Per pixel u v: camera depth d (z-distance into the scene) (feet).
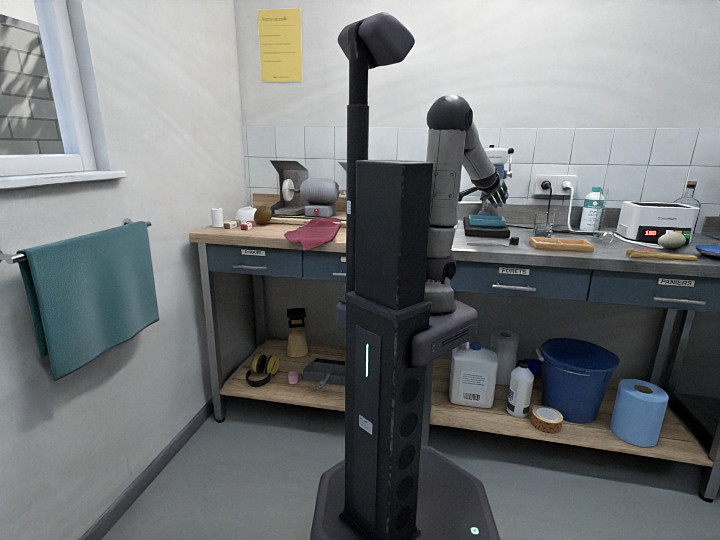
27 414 3.618
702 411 5.993
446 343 3.167
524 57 5.817
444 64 6.035
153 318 4.671
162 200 5.079
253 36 6.452
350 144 3.180
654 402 5.003
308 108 6.592
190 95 5.479
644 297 4.615
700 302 4.387
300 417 6.487
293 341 7.116
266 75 6.564
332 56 6.305
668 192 5.931
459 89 6.088
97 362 4.299
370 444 3.306
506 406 5.925
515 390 5.604
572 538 4.615
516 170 6.234
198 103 5.661
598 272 4.634
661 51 5.504
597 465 5.656
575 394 5.443
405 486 3.397
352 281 3.489
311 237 5.172
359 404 3.315
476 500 4.027
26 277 3.324
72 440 4.086
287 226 5.904
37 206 3.557
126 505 4.849
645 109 5.715
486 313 6.967
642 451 5.139
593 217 5.816
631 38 5.526
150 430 5.194
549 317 6.776
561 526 4.752
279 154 6.886
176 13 5.114
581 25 5.590
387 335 2.926
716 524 4.855
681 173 5.836
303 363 6.962
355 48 2.976
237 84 6.641
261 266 5.448
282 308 7.720
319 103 6.537
